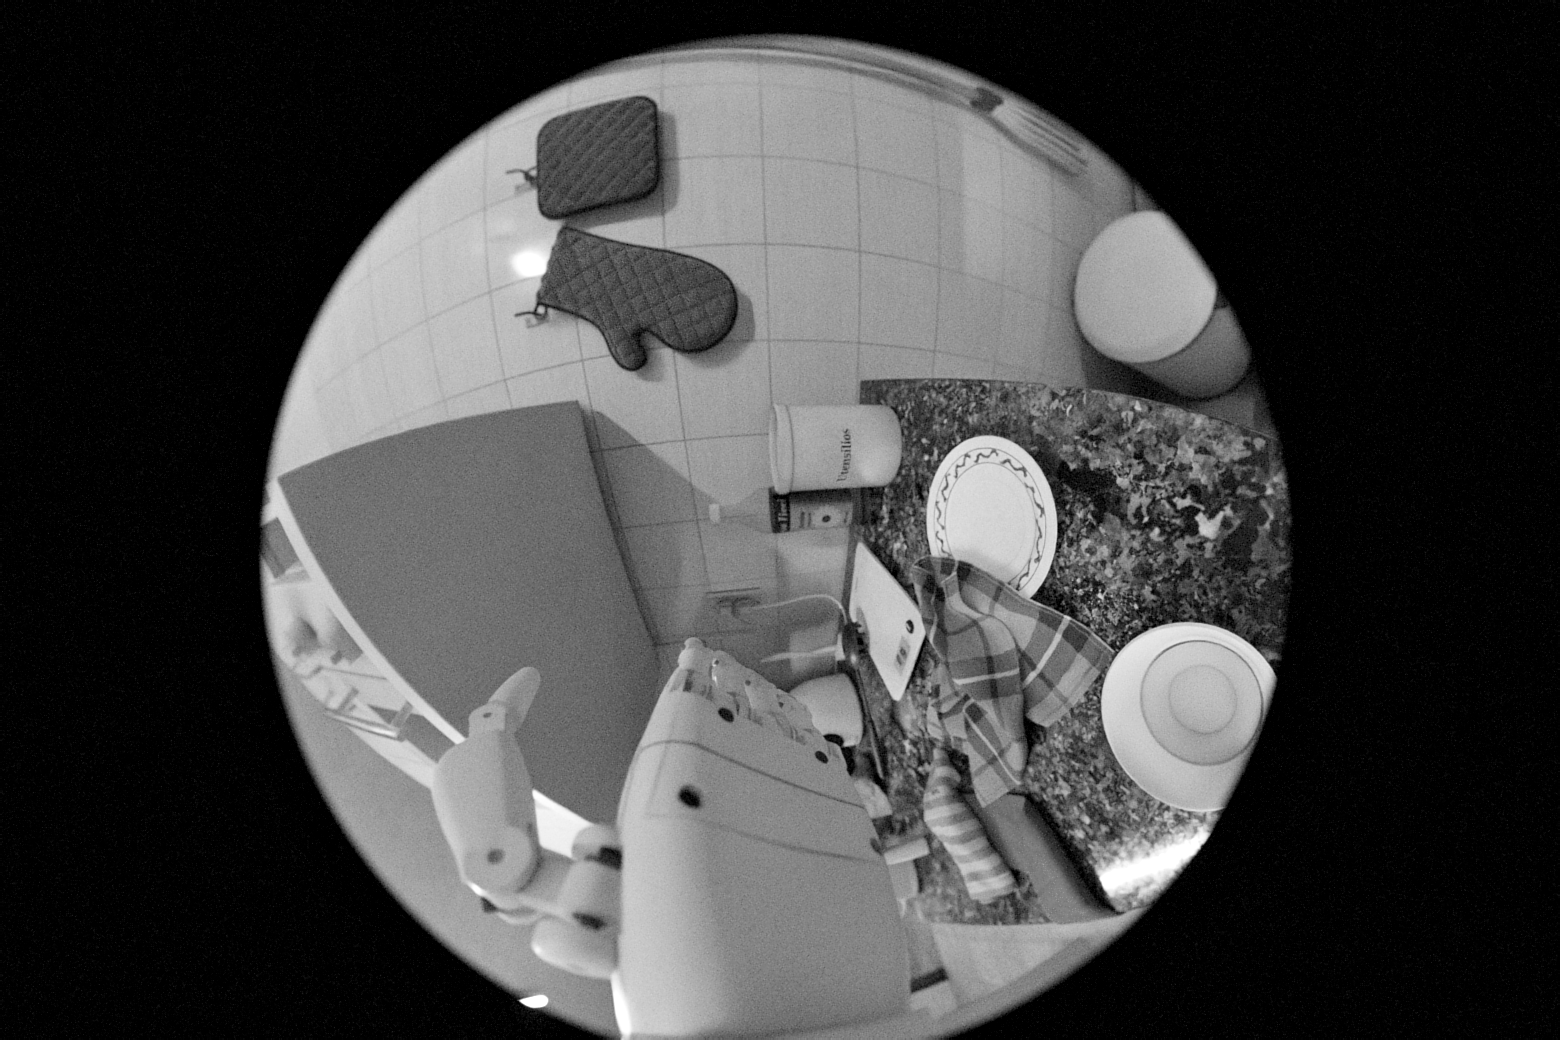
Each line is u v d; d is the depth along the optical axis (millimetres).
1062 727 152
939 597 297
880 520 444
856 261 355
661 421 446
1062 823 132
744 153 249
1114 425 111
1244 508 50
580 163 200
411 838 465
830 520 465
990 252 346
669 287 318
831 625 739
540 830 613
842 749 674
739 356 414
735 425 468
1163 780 64
